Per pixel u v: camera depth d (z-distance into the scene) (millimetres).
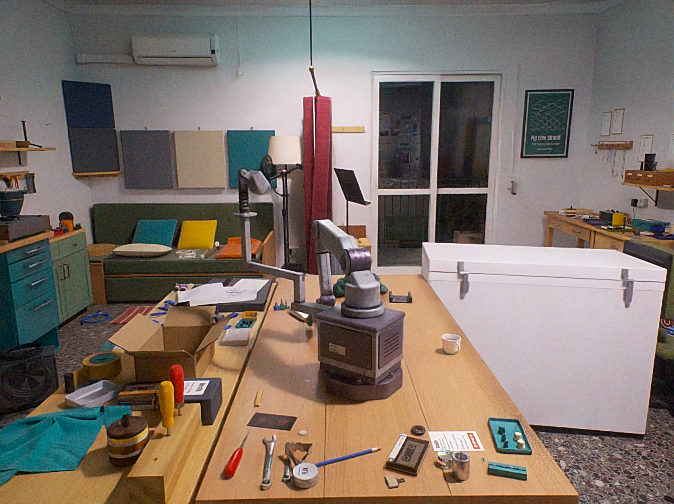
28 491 1051
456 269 2470
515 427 1222
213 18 5020
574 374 2497
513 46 5123
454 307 2505
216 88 5159
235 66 5117
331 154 4883
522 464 1088
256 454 1125
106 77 5121
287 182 5372
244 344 1835
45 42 4572
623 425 2514
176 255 4813
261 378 1487
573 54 5150
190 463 1129
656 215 4214
